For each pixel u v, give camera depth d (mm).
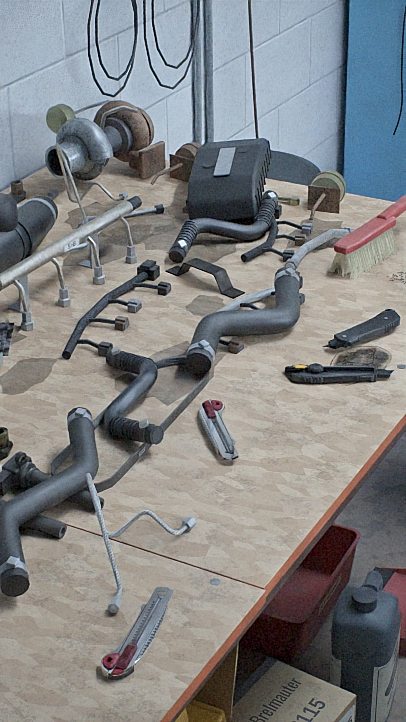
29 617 1583
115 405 1945
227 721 2182
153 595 1595
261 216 2510
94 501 1602
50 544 1705
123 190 2725
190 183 2571
